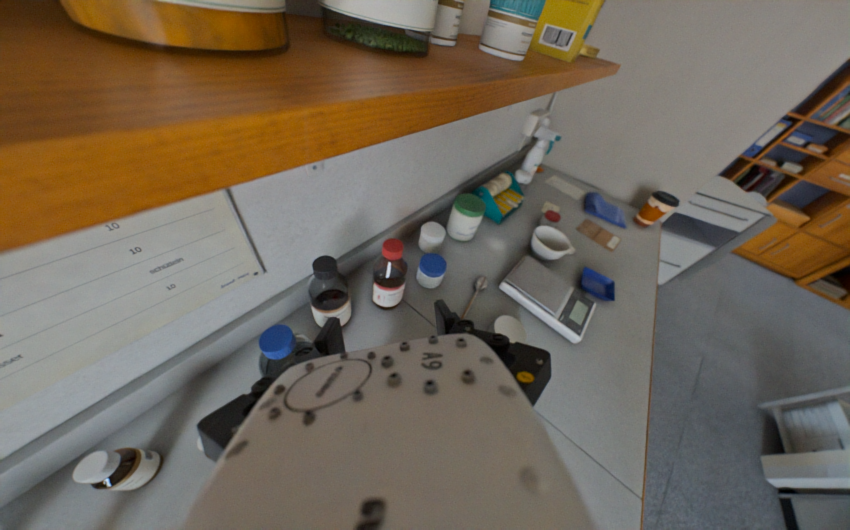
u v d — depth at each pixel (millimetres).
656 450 1239
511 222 771
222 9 100
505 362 131
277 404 86
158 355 313
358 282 519
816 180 2185
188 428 320
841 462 1069
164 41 97
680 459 1231
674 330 1807
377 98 111
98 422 282
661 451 1240
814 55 637
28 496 262
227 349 374
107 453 239
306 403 83
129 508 269
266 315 399
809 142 2189
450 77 166
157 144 65
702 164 850
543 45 417
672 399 1439
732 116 762
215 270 304
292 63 122
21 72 69
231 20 103
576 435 397
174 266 265
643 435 416
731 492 1174
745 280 2423
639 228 894
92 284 221
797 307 2277
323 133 100
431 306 512
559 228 798
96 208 63
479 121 638
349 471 57
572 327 504
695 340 1779
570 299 557
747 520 1111
